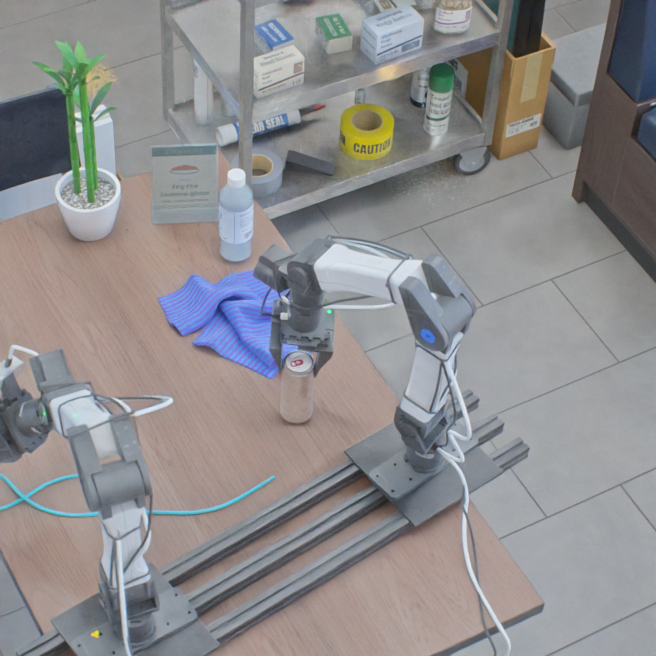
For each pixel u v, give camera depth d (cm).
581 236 447.9
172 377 314.0
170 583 282.9
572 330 426.5
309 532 290.3
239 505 296.3
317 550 290.9
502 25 418.5
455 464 290.9
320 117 449.6
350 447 301.0
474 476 298.0
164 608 276.7
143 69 483.2
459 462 299.9
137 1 503.0
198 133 443.6
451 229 447.4
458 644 280.6
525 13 429.9
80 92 308.5
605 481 396.6
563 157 467.3
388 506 297.5
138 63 484.8
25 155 357.4
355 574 288.1
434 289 271.4
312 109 447.5
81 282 328.2
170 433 305.7
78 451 244.6
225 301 322.6
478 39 418.3
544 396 412.4
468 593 286.6
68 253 332.9
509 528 386.9
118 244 335.1
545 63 444.8
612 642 368.3
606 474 398.0
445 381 281.9
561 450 402.0
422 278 270.4
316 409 310.7
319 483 296.8
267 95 402.8
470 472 298.5
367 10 425.6
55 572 285.5
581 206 455.2
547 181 460.8
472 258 441.0
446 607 284.6
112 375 313.7
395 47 411.5
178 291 327.0
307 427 308.0
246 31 377.7
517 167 463.8
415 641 280.1
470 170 459.4
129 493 245.8
